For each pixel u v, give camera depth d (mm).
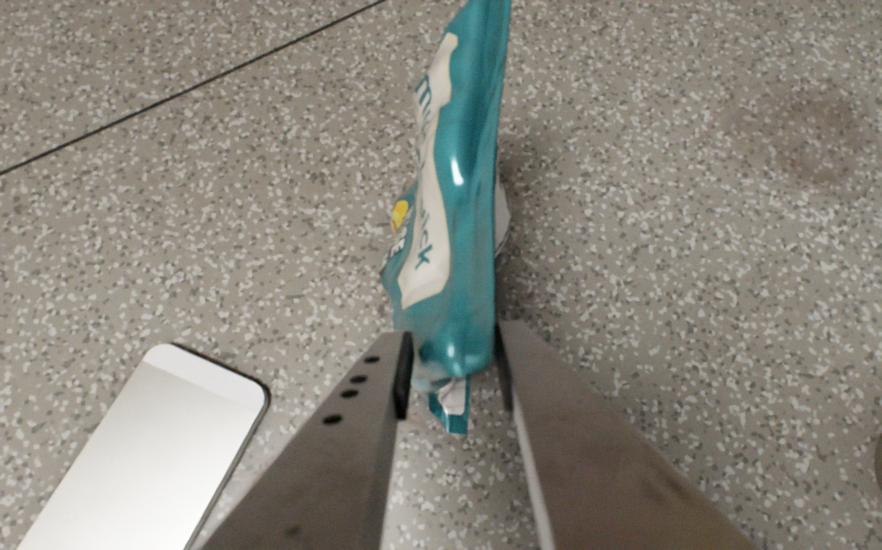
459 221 152
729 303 302
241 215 311
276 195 315
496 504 266
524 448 107
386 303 297
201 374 274
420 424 277
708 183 326
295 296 297
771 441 280
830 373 292
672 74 350
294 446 104
